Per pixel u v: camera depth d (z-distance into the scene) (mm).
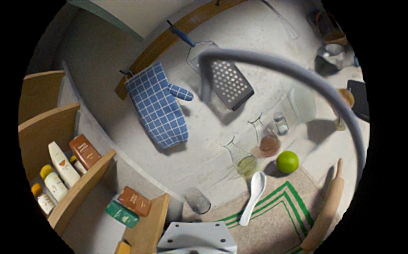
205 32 280
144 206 387
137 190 460
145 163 444
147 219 338
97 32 248
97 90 343
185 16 245
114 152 371
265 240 95
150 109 308
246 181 283
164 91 291
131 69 306
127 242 228
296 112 289
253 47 286
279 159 198
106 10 80
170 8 207
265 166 269
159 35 270
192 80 335
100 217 288
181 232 92
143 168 455
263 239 101
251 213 183
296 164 159
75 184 149
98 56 294
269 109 342
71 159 242
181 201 470
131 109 369
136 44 292
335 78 133
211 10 233
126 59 309
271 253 55
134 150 425
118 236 272
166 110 310
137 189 456
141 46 295
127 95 344
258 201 198
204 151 414
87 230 151
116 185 467
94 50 281
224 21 260
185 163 434
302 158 178
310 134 192
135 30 209
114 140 415
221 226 103
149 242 203
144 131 395
